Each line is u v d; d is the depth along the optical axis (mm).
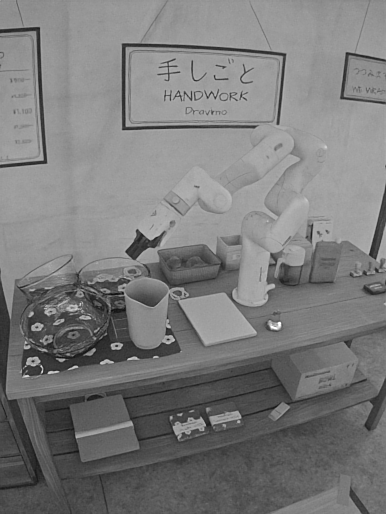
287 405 1651
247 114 1488
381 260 1598
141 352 1136
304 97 1612
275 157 1124
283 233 1189
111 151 1503
